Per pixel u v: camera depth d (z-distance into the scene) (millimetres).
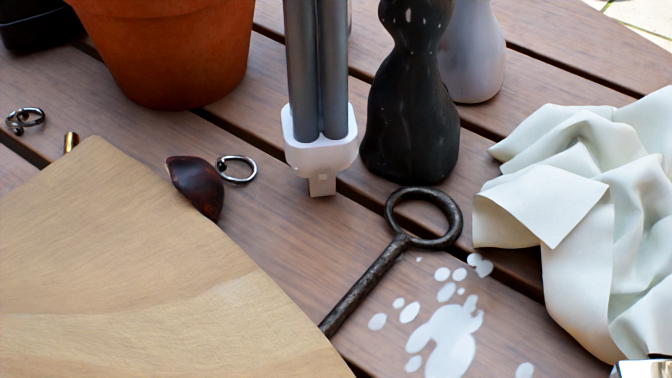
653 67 446
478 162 391
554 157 350
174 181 342
